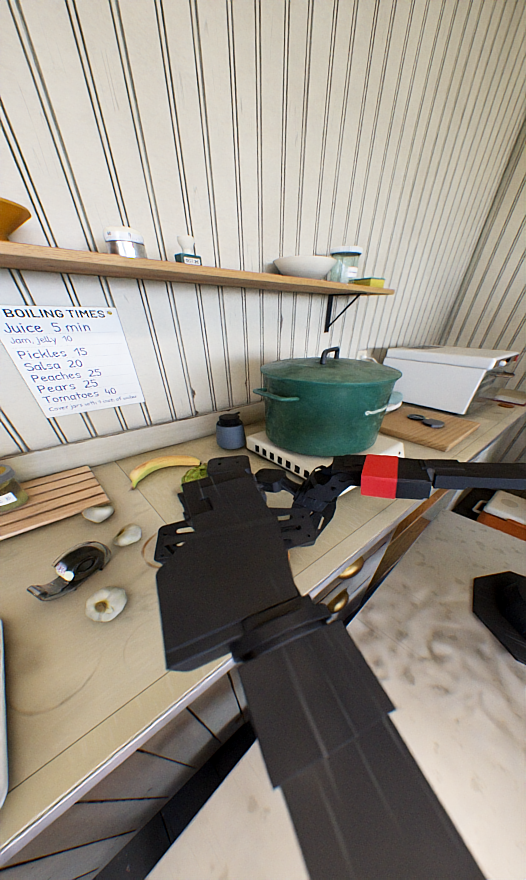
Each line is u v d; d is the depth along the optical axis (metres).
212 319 0.735
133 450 0.758
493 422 1.047
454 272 1.431
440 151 0.953
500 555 0.619
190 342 0.728
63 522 0.522
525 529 1.295
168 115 0.497
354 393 0.523
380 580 1.231
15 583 0.404
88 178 0.473
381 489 0.327
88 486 0.604
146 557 0.449
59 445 0.643
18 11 0.363
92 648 0.327
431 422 0.934
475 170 1.126
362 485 0.334
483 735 0.352
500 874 0.265
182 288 0.652
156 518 0.535
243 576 0.125
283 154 0.648
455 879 0.067
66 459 0.659
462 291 1.556
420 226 1.081
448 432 0.885
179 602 0.116
